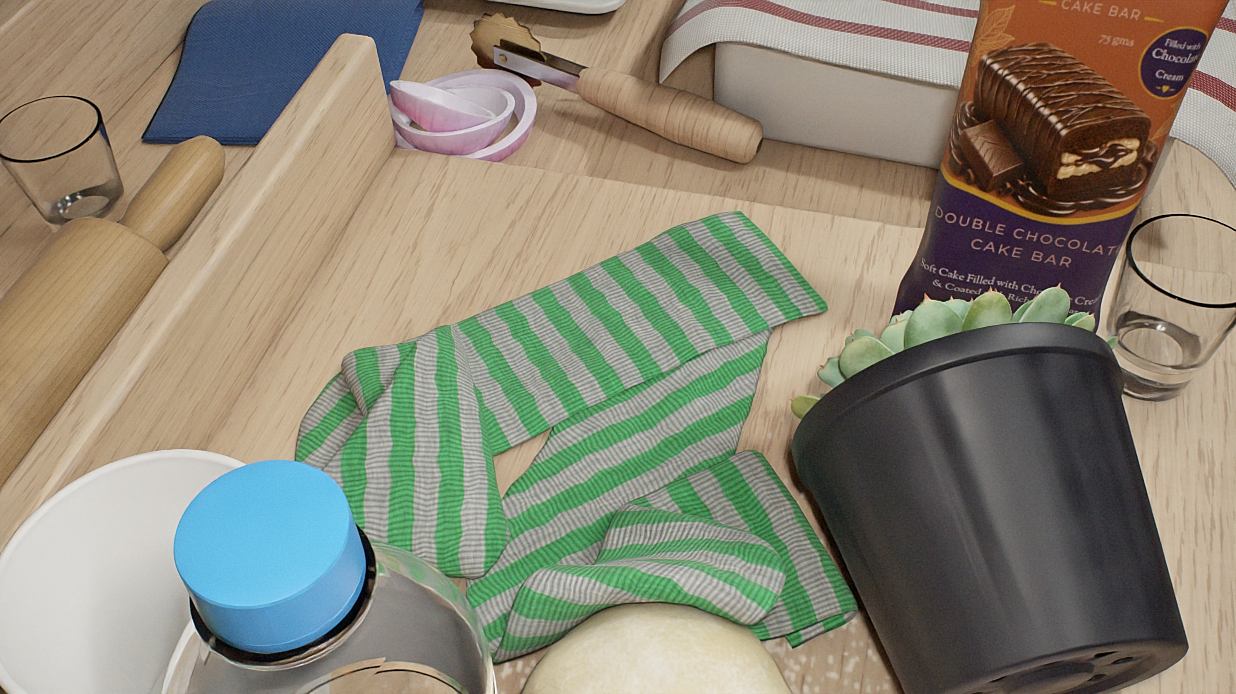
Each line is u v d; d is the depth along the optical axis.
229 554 0.166
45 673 0.304
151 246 0.471
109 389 0.374
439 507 0.390
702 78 0.612
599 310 0.468
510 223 0.514
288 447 0.434
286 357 0.464
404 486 0.394
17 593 0.301
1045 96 0.362
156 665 0.362
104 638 0.337
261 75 0.617
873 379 0.329
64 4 0.554
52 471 0.353
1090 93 0.356
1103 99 0.356
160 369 0.393
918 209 0.539
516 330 0.465
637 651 0.322
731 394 0.440
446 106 0.538
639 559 0.358
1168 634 0.298
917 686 0.317
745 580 0.336
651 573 0.333
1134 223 0.528
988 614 0.299
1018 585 0.298
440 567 0.385
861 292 0.479
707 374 0.444
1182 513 0.403
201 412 0.423
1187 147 0.563
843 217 0.510
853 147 0.559
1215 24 0.332
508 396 0.440
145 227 0.492
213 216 0.429
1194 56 0.337
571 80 0.578
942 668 0.306
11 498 0.347
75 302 0.442
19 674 0.286
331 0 0.652
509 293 0.485
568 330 0.463
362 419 0.436
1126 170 0.371
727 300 0.466
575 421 0.432
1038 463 0.308
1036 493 0.305
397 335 0.470
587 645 0.327
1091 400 0.322
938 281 0.430
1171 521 0.401
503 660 0.355
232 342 0.436
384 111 0.530
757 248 0.490
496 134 0.564
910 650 0.317
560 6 0.635
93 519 0.321
